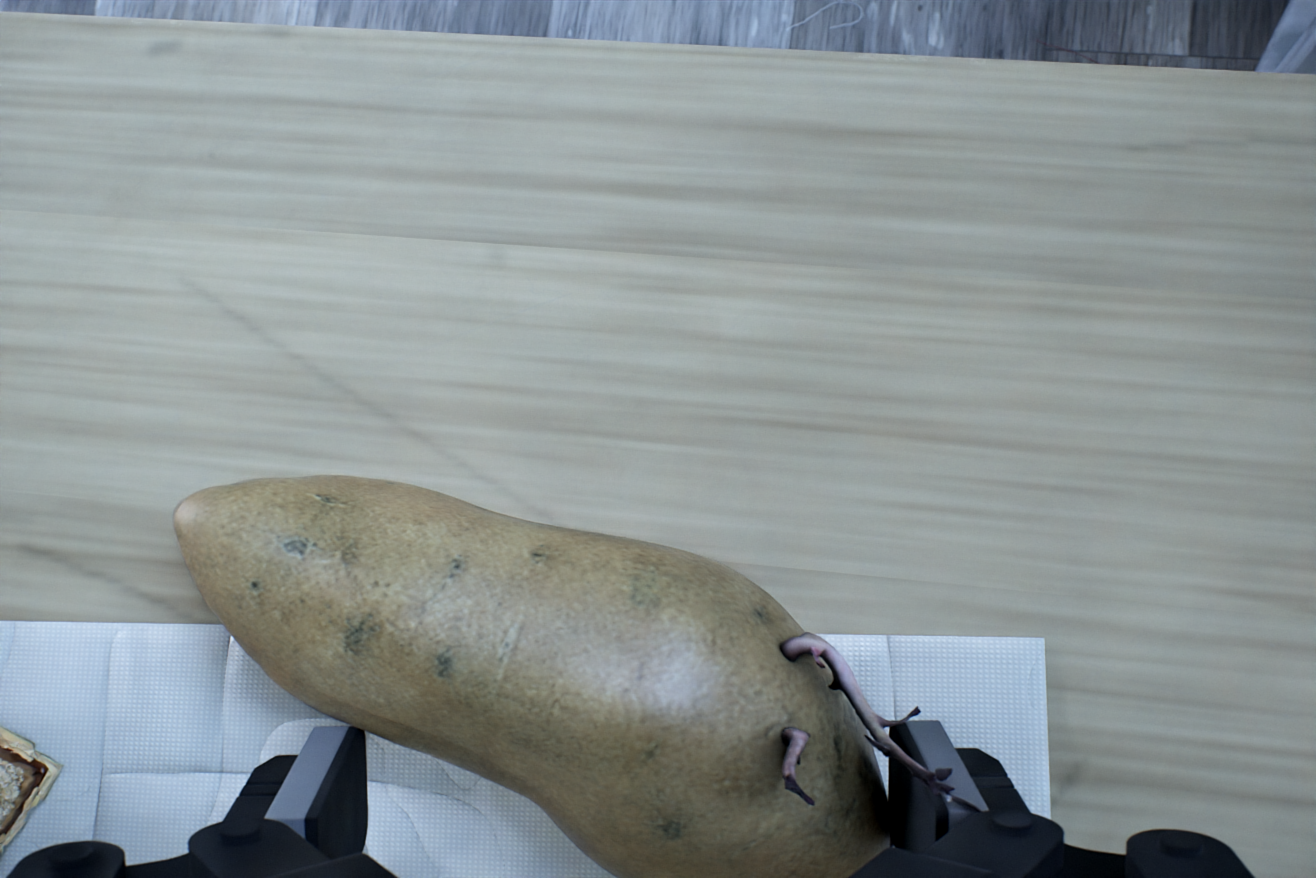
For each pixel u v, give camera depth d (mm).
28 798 278
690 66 299
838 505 278
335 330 297
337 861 181
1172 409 274
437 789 276
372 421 292
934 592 272
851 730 238
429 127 303
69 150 313
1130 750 263
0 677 291
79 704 288
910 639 271
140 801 282
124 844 281
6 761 276
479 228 298
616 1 1231
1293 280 275
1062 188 284
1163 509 270
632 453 285
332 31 311
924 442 278
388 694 227
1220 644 264
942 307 283
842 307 285
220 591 230
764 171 292
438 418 291
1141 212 282
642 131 297
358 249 300
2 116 316
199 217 306
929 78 292
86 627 291
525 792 232
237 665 285
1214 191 281
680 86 298
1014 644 268
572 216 296
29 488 299
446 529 233
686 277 290
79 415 301
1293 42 1013
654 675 223
